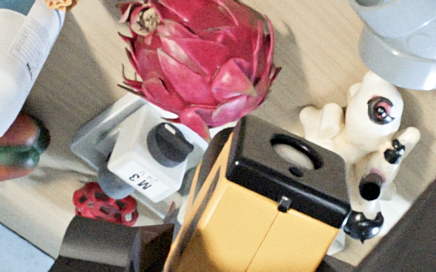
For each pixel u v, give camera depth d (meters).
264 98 0.559
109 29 0.613
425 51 0.493
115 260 0.211
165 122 0.641
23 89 0.535
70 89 0.667
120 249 0.212
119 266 0.211
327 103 0.630
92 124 0.674
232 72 0.510
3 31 0.538
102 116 0.667
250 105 0.547
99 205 0.757
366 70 0.599
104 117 0.661
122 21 0.534
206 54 0.509
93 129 0.665
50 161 0.739
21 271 0.838
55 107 0.686
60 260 0.208
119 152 0.631
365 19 0.495
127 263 0.211
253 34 0.534
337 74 0.607
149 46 0.527
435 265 0.081
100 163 0.706
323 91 0.621
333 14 0.568
